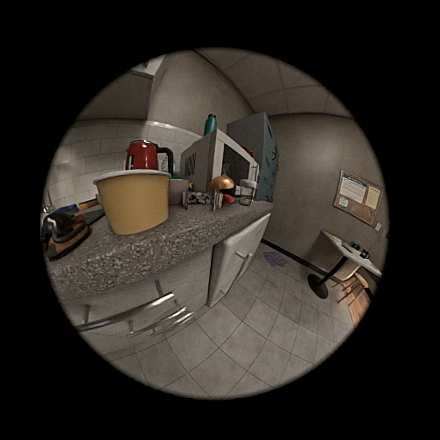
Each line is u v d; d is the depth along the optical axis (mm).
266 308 473
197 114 345
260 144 448
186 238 76
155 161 210
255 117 345
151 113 171
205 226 88
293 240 1050
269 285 709
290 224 1061
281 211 1145
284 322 293
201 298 317
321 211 623
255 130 414
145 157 167
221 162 253
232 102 394
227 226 122
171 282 133
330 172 369
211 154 228
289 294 541
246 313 463
